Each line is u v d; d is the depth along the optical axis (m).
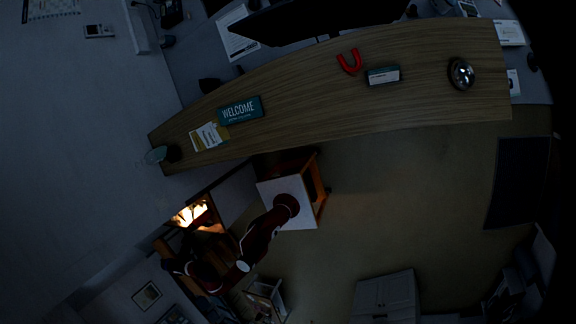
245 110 0.608
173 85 1.208
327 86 0.438
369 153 1.320
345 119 0.454
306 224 1.301
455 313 1.050
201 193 1.366
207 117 0.728
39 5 0.329
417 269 1.368
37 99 0.520
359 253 1.771
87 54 0.700
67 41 0.578
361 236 1.679
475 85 0.167
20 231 0.461
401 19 0.362
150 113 1.070
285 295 2.945
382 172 1.312
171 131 0.895
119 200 0.901
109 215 0.849
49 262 0.557
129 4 0.789
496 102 0.132
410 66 0.277
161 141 0.984
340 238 1.844
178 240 3.595
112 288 2.418
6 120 0.395
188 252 1.301
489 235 0.685
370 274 1.783
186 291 3.430
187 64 1.058
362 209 1.563
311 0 0.289
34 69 0.466
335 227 1.825
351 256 1.850
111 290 2.396
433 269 1.231
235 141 0.708
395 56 0.289
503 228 0.540
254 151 0.682
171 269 1.049
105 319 2.173
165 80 1.153
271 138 0.619
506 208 0.500
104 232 0.816
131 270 2.751
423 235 1.233
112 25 0.762
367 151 1.324
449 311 1.133
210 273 0.905
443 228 1.069
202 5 0.781
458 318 0.954
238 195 1.760
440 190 1.008
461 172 0.824
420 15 0.296
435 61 0.223
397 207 1.333
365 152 1.338
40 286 0.488
